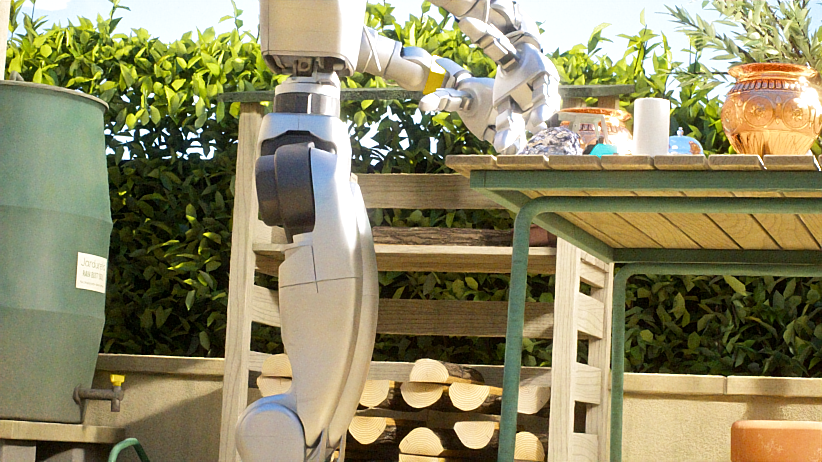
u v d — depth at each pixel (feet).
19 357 13.700
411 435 13.040
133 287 16.767
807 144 7.363
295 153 7.163
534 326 13.974
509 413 7.308
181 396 14.987
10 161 13.824
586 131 8.466
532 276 15.873
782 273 9.560
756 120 7.291
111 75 17.341
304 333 7.050
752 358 15.081
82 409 14.314
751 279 15.046
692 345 15.335
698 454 13.582
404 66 8.600
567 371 12.582
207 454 14.844
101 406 15.209
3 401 13.668
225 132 16.832
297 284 7.078
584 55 16.198
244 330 13.407
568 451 12.521
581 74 16.093
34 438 13.556
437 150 16.066
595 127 8.180
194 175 16.852
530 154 7.533
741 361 15.210
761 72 7.361
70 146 14.129
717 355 15.230
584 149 8.440
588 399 13.271
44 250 13.829
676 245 9.737
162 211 17.085
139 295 17.275
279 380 13.393
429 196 14.386
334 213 7.072
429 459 12.910
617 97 14.016
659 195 7.923
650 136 7.219
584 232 9.265
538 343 15.584
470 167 7.416
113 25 17.944
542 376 13.901
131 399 15.129
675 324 15.224
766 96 7.284
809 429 11.295
